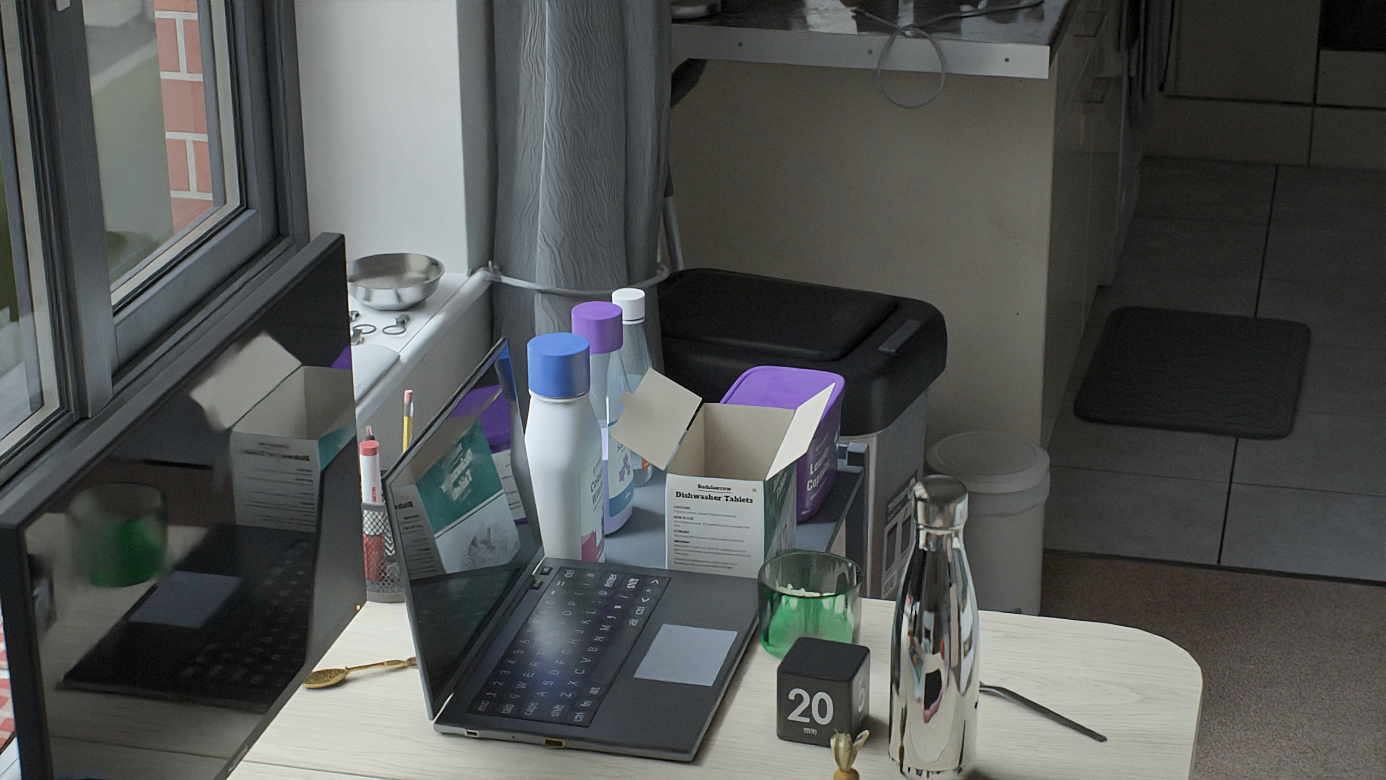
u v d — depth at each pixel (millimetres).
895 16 3685
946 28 3624
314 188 3209
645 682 2240
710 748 2163
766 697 2241
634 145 3245
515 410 2403
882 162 3950
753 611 2360
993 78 3861
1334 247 5502
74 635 1653
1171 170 5985
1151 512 4325
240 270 3065
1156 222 5656
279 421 1952
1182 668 2284
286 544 1987
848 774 2083
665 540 2635
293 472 1988
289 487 1983
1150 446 4570
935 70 3578
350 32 3120
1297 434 4613
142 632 1751
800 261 4041
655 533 2650
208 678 1865
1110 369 4866
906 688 2058
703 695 2219
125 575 1718
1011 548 3864
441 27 3090
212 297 2984
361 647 2328
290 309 1954
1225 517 4309
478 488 2303
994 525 3844
